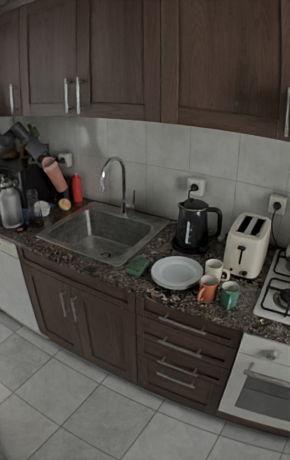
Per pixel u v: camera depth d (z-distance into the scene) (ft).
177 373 4.639
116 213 6.051
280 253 4.727
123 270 4.453
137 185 5.945
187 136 5.035
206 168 5.102
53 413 5.135
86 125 5.968
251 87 3.233
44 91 4.778
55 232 5.583
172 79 3.648
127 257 4.721
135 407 5.376
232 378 3.880
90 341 5.553
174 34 3.358
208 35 3.190
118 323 4.860
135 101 4.064
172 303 3.854
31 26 4.341
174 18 3.255
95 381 5.941
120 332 4.941
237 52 3.122
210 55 3.298
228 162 4.862
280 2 2.569
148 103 3.956
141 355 4.892
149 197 5.919
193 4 3.077
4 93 5.289
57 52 4.326
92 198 6.667
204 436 4.711
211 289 3.723
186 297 3.926
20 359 6.313
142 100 4.007
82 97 4.428
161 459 4.313
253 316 3.556
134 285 4.154
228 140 4.709
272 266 4.425
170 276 4.210
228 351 3.896
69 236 5.931
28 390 5.574
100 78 4.170
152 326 4.475
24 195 6.005
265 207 4.835
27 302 6.229
